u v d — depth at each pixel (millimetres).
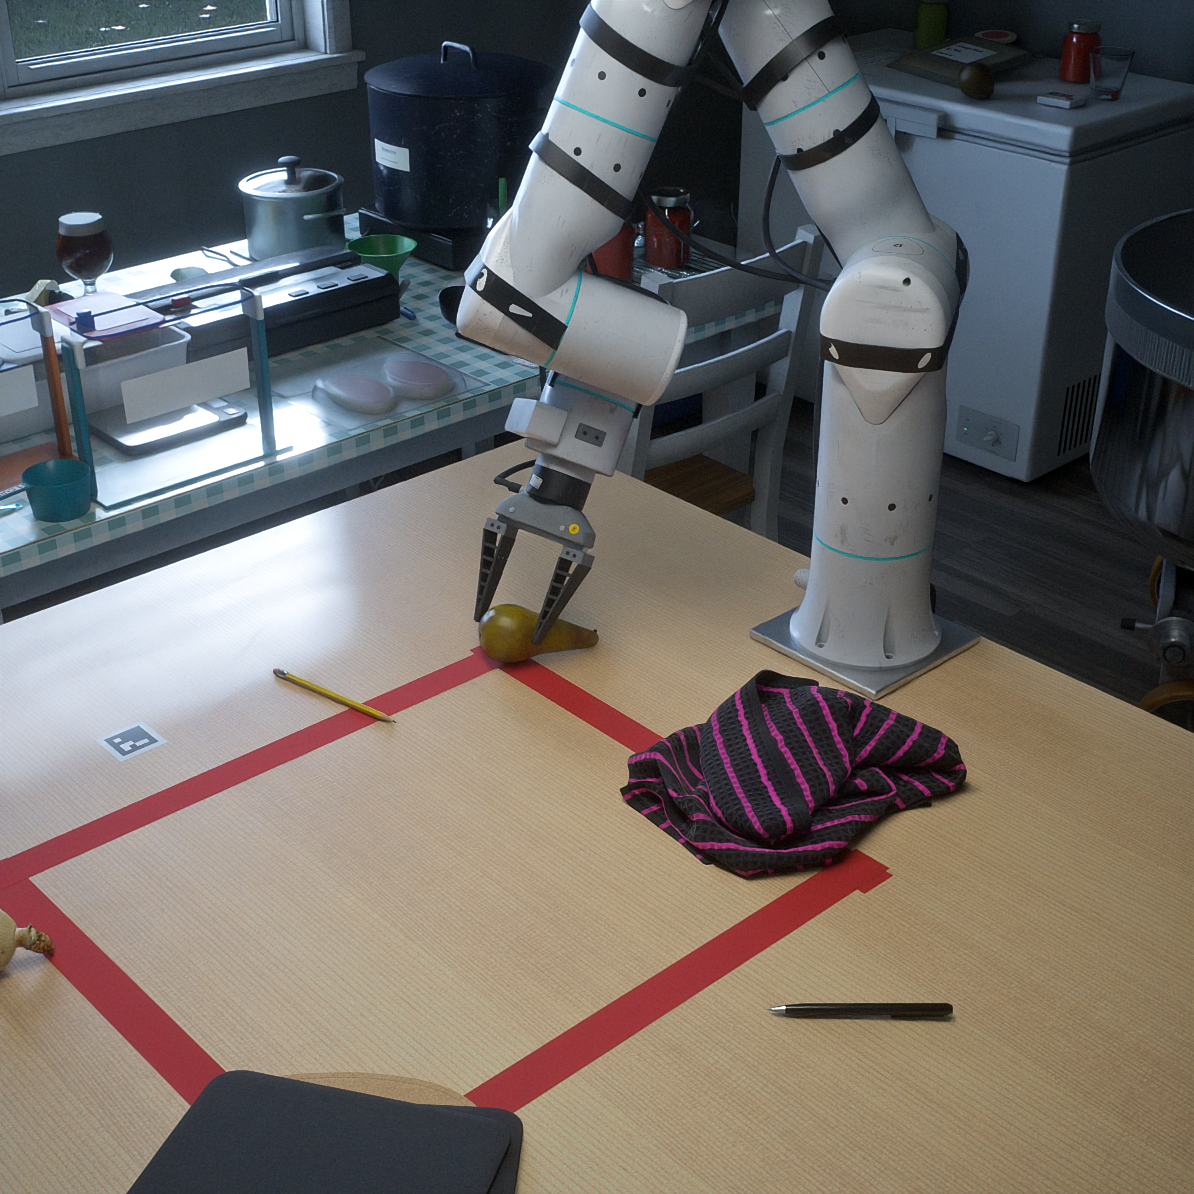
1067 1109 1280
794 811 1524
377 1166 1208
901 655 1803
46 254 3557
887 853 1548
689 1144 1251
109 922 1468
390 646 1865
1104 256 3909
